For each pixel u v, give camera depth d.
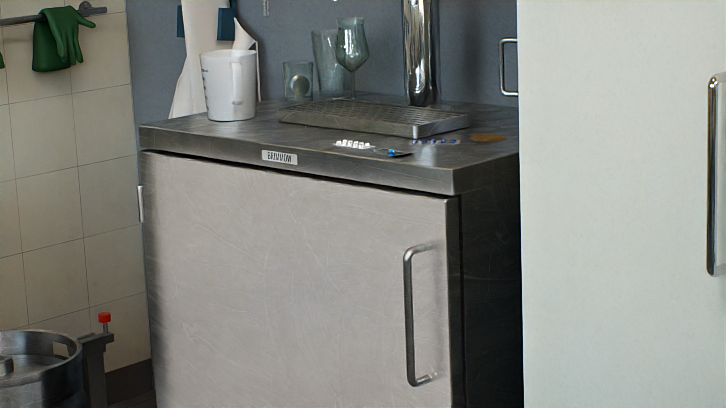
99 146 4.307
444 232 2.796
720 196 2.416
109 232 4.368
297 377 3.147
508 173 2.888
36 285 4.212
